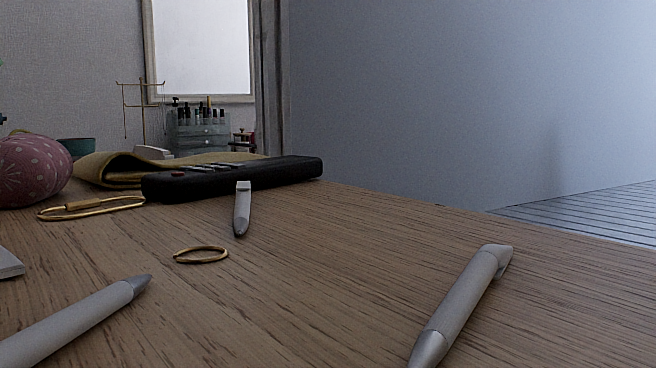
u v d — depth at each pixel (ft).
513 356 0.533
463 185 3.775
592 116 4.553
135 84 7.102
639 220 3.559
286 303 0.681
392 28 3.272
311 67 2.990
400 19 3.298
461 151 3.725
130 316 0.646
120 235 1.043
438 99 3.549
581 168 4.551
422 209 1.252
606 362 0.519
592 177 4.658
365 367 0.515
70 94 7.014
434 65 3.495
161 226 1.115
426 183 3.576
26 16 6.649
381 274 0.789
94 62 7.126
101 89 7.211
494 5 3.741
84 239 1.016
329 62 3.051
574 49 4.308
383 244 0.953
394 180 3.418
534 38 4.019
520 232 1.025
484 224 1.094
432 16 3.438
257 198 1.422
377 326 0.608
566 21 4.209
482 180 3.879
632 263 0.826
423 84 3.462
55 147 1.421
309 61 2.979
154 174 1.420
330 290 0.726
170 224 1.132
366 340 0.573
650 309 0.647
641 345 0.553
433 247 0.930
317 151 3.074
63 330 0.546
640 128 5.007
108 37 7.185
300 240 0.988
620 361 0.520
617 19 4.595
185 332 0.599
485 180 3.897
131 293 0.680
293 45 2.913
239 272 0.807
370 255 0.887
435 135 3.571
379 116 3.293
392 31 3.274
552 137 4.279
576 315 0.632
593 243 0.941
